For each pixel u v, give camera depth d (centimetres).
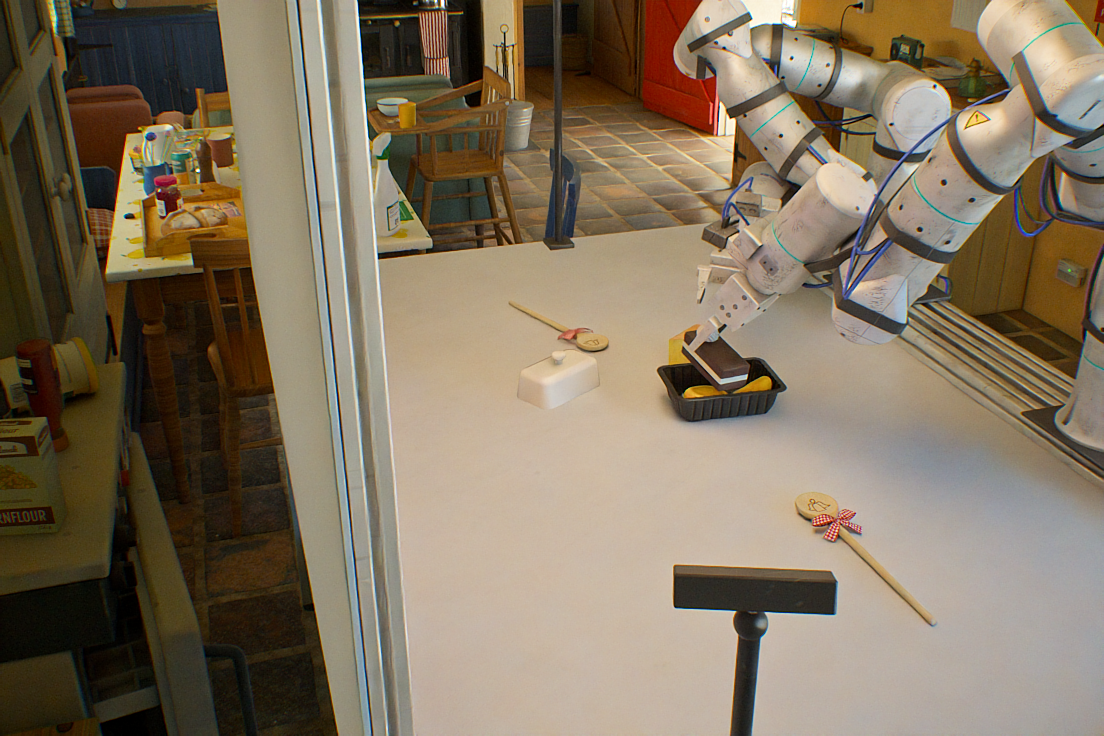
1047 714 124.1
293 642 272.0
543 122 741.5
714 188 605.2
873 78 212.1
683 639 136.0
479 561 150.6
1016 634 136.3
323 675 261.6
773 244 163.3
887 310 149.5
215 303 281.8
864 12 525.2
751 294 169.6
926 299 219.6
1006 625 137.8
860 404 190.2
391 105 437.2
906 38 473.4
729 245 172.3
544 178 625.6
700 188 605.5
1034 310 446.1
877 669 130.9
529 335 216.9
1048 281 436.1
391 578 71.8
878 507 161.7
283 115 68.7
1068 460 171.0
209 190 336.8
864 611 140.5
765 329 218.6
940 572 147.6
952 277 435.8
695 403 182.4
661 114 754.9
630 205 579.6
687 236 267.9
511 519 159.7
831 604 85.4
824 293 235.0
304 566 277.0
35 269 173.3
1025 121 128.5
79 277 223.7
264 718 248.9
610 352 209.7
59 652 127.1
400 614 73.2
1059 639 135.4
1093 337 164.8
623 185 611.6
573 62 890.7
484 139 464.6
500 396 193.9
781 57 208.7
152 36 655.6
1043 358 411.6
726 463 173.1
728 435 181.0
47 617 124.5
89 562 123.2
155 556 144.0
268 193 106.2
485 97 457.2
